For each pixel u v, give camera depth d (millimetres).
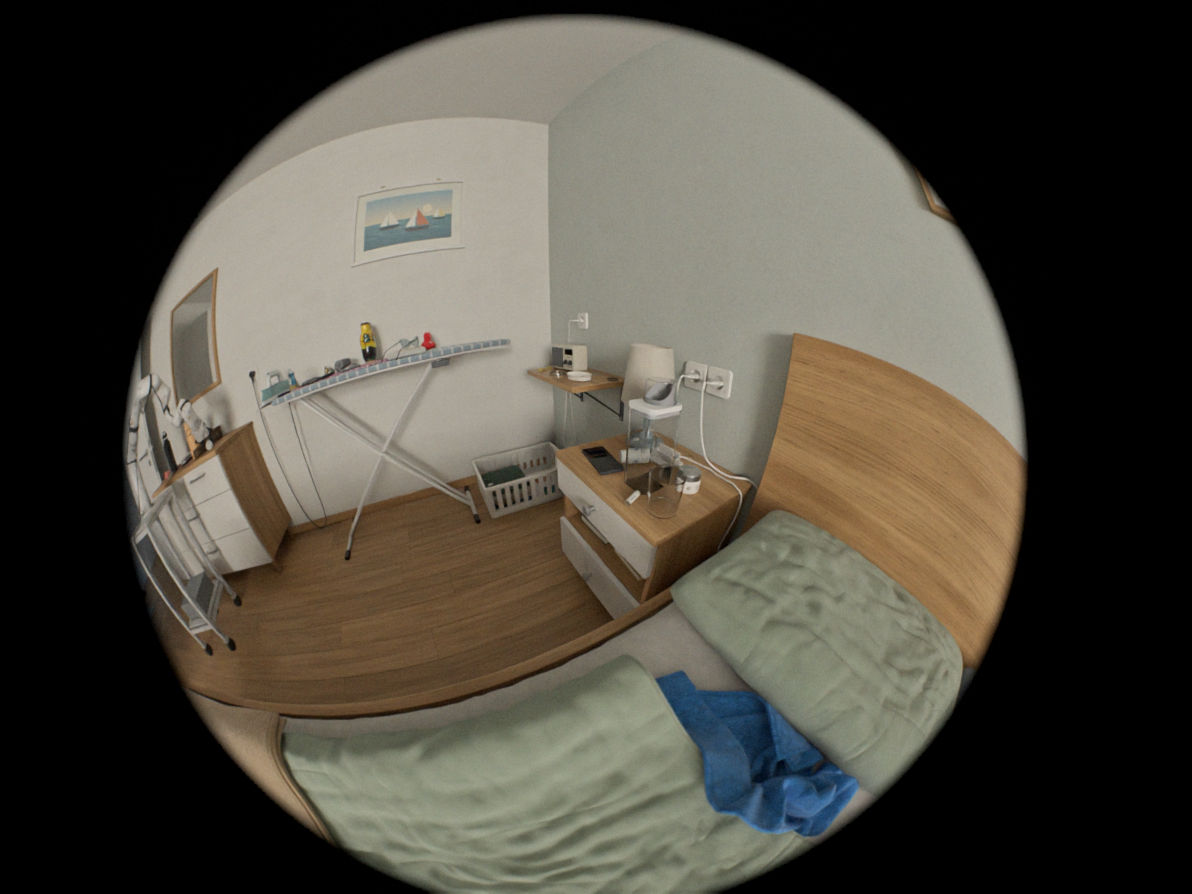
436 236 993
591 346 1240
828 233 270
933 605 158
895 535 294
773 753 156
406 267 1009
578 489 792
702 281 638
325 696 461
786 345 498
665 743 181
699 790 121
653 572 592
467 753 149
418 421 1411
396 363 895
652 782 142
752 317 552
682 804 109
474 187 928
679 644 386
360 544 1195
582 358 1162
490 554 1214
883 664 140
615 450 871
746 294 539
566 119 681
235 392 679
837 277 311
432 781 113
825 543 381
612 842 75
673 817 96
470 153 779
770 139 201
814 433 464
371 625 801
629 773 154
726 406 716
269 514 896
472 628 872
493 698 311
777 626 269
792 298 435
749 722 222
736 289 558
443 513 1470
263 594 718
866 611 230
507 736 171
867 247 204
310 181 371
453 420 1515
